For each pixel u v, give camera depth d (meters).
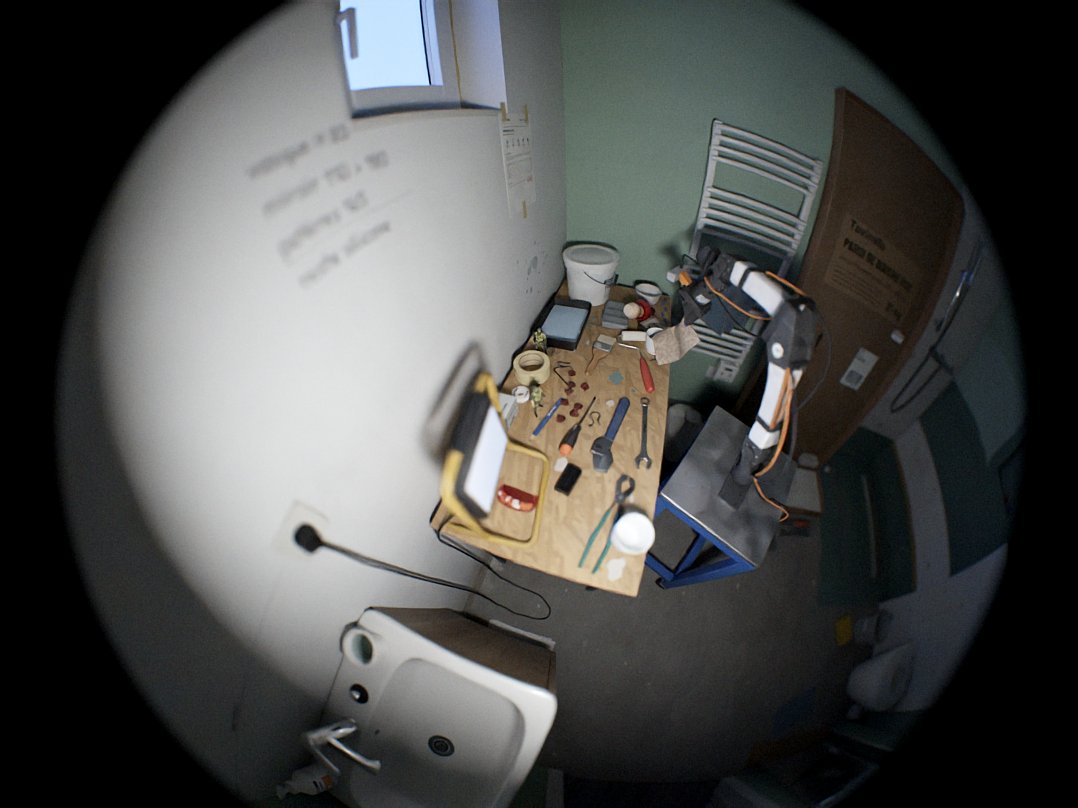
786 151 0.471
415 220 0.386
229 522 0.198
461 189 0.456
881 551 0.950
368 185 0.273
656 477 0.679
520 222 0.741
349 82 0.180
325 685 0.321
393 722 0.364
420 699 0.430
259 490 0.244
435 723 0.397
